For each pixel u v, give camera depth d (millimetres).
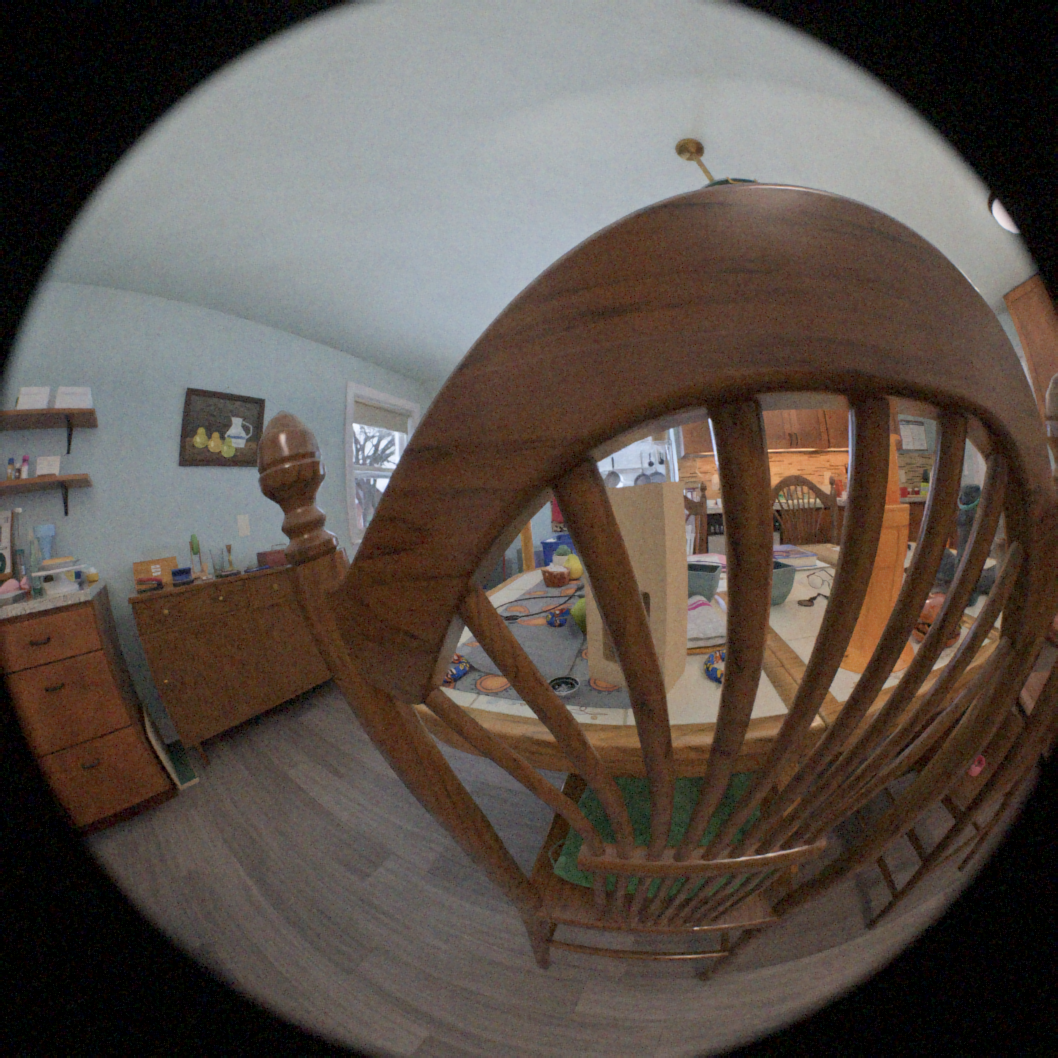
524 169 739
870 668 64
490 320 2010
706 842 292
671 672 360
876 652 63
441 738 402
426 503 83
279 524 1583
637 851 148
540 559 2914
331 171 498
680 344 51
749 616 70
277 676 1128
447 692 408
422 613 97
